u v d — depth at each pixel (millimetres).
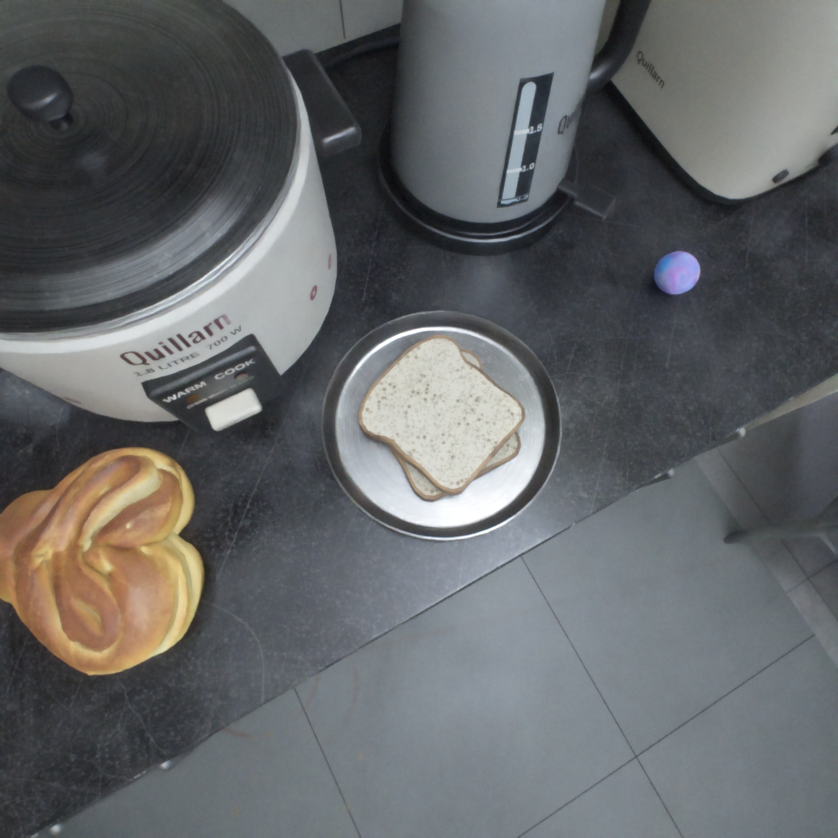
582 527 1261
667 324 479
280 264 319
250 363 345
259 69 318
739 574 1247
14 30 312
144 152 292
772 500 1301
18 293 269
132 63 309
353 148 516
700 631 1208
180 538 394
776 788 1126
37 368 298
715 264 499
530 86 349
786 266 502
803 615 1228
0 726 368
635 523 1270
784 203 522
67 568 353
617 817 1098
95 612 349
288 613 397
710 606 1224
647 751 1135
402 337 461
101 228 278
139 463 383
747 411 459
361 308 469
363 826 1073
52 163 287
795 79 392
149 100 302
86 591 348
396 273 480
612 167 525
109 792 360
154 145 294
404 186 469
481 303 476
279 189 296
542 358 464
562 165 445
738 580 1243
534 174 424
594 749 1131
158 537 378
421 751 1115
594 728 1142
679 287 463
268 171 299
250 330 336
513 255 491
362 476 426
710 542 1265
